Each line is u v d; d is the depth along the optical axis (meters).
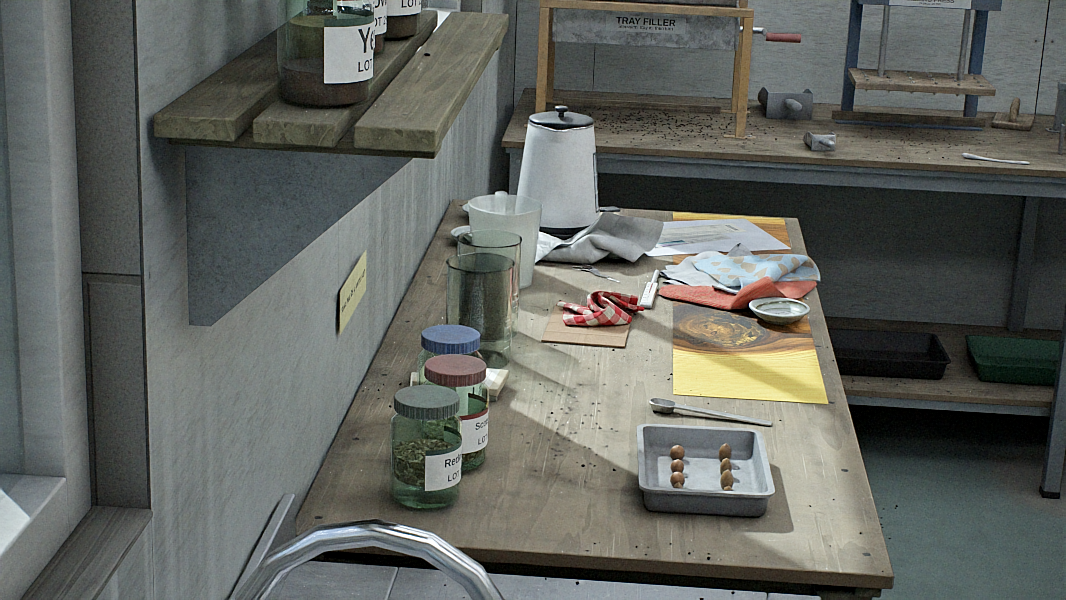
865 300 5.003
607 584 1.931
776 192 4.928
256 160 1.433
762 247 3.197
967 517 4.282
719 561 1.950
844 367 4.505
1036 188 4.188
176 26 1.411
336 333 2.248
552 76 4.657
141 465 1.410
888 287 4.986
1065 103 4.554
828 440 2.309
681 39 4.395
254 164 1.434
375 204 2.510
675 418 2.364
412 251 2.948
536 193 3.152
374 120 1.346
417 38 1.759
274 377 1.877
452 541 1.973
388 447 2.228
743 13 4.253
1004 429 4.859
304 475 2.084
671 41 4.398
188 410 1.522
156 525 1.440
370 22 1.378
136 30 1.305
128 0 1.297
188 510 1.543
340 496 2.078
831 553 1.981
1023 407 4.415
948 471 4.555
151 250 1.378
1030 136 4.510
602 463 2.205
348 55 1.365
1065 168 4.165
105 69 1.314
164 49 1.381
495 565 2.009
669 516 2.060
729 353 2.626
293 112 1.362
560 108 3.143
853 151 4.254
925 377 4.508
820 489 2.154
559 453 2.231
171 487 1.481
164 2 1.373
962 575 3.975
